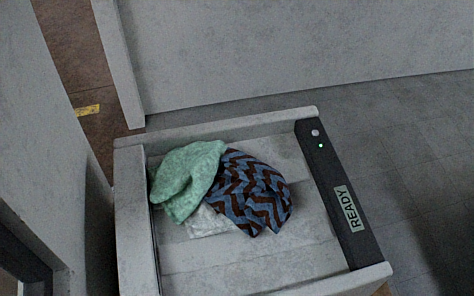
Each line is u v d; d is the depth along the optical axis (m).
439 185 1.882
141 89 2.067
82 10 3.122
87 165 0.787
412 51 2.308
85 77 2.476
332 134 2.123
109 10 1.542
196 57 1.989
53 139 0.593
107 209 0.895
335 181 0.705
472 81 2.479
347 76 2.365
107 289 0.730
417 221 1.744
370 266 0.584
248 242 0.657
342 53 2.199
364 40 2.152
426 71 2.496
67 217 0.593
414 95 2.354
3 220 0.410
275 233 0.668
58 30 2.914
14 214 0.405
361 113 2.236
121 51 1.728
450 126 2.171
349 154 2.028
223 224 0.652
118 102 2.303
